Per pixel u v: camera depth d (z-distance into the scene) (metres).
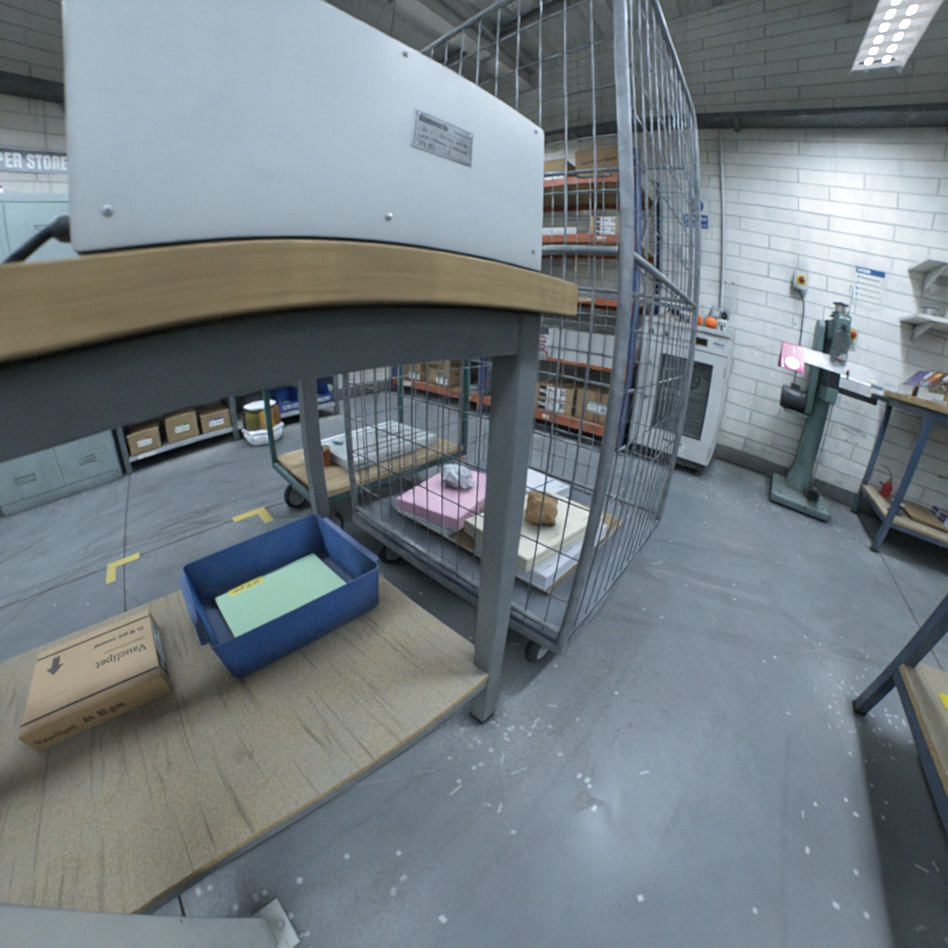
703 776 0.487
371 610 0.739
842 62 0.753
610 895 0.302
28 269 0.062
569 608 0.659
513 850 0.401
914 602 0.773
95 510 1.243
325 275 0.180
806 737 0.486
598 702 0.734
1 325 0.060
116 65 0.060
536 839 0.421
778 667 0.714
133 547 1.064
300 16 0.099
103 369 0.119
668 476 1.108
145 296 0.108
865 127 0.838
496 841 0.420
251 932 0.189
